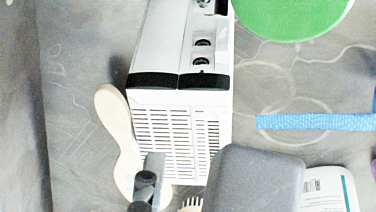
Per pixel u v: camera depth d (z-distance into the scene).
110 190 0.704
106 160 0.651
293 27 0.249
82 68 0.529
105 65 0.523
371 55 0.479
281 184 0.127
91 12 0.472
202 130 0.353
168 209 0.728
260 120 0.484
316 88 0.518
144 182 0.257
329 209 0.565
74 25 0.486
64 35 0.497
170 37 0.363
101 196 0.719
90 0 0.462
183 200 0.706
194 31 0.368
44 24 0.489
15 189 0.565
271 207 0.125
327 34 0.465
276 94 0.530
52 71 0.537
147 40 0.362
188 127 0.352
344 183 0.588
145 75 0.334
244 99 0.541
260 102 0.542
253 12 0.245
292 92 0.526
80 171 0.676
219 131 0.352
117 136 0.554
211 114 0.341
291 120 0.476
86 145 0.631
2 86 0.457
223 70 0.334
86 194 0.719
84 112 0.583
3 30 0.434
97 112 0.527
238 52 0.492
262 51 0.488
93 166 0.664
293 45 0.479
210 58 0.349
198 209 0.667
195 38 0.367
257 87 0.525
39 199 0.703
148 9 0.393
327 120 0.469
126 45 0.499
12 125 0.510
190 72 0.334
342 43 0.471
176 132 0.359
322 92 0.521
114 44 0.500
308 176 0.608
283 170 0.128
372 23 0.451
